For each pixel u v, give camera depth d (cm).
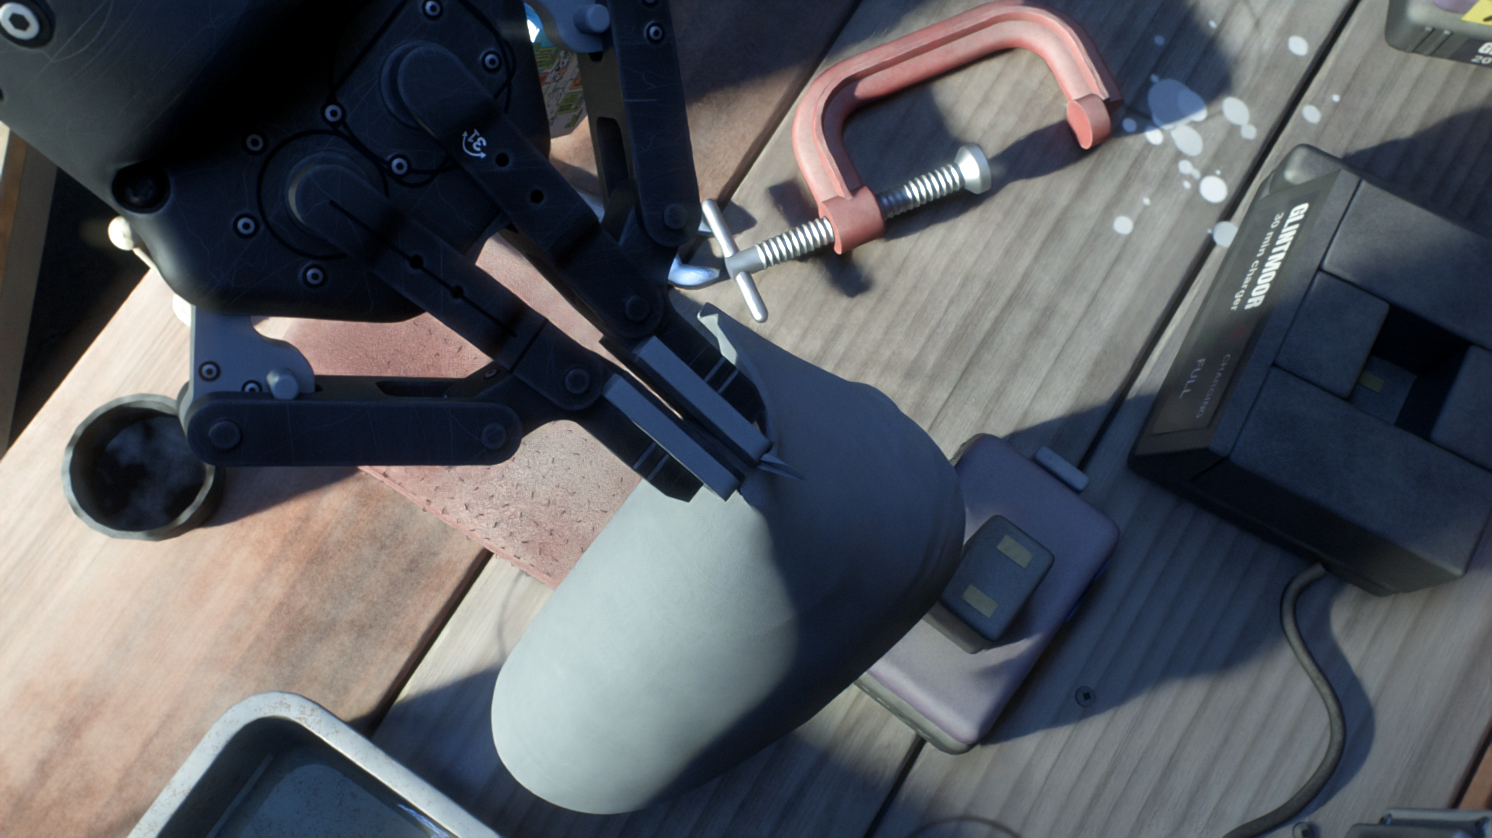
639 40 28.1
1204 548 65.1
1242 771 62.9
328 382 28.9
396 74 25.9
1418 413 61.3
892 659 58.2
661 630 38.9
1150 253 68.1
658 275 29.9
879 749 62.8
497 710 49.4
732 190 69.2
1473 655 64.3
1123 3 70.9
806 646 39.7
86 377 65.6
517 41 27.4
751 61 69.8
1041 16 68.2
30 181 72.0
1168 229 68.4
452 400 28.4
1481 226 63.5
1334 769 62.5
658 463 30.8
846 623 39.9
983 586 53.7
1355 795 62.8
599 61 29.0
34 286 73.0
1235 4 71.0
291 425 27.1
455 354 65.2
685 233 29.4
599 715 44.0
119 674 62.7
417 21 26.5
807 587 36.3
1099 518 59.7
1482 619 64.7
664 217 29.0
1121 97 67.6
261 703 56.7
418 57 25.9
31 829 61.3
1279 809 62.2
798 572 35.4
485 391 29.0
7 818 61.4
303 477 64.8
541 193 27.6
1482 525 57.8
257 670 62.9
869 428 40.9
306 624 63.4
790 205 68.2
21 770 61.8
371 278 27.2
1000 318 67.2
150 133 23.7
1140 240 68.2
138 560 63.8
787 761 62.6
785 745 62.7
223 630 63.2
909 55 67.8
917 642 58.3
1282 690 63.8
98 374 65.6
